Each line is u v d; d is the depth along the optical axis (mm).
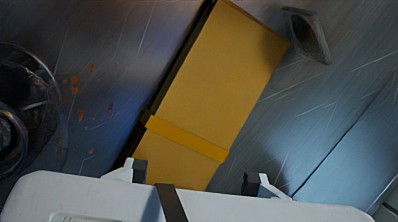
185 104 357
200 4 352
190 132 367
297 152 436
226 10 343
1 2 300
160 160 366
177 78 348
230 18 346
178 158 372
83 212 198
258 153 419
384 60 438
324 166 444
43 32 317
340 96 432
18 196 200
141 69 353
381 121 422
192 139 369
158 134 358
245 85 371
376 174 388
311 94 419
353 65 425
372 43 425
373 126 426
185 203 218
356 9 405
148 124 351
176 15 348
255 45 362
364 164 406
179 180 379
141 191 223
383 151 398
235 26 350
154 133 356
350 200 392
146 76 357
